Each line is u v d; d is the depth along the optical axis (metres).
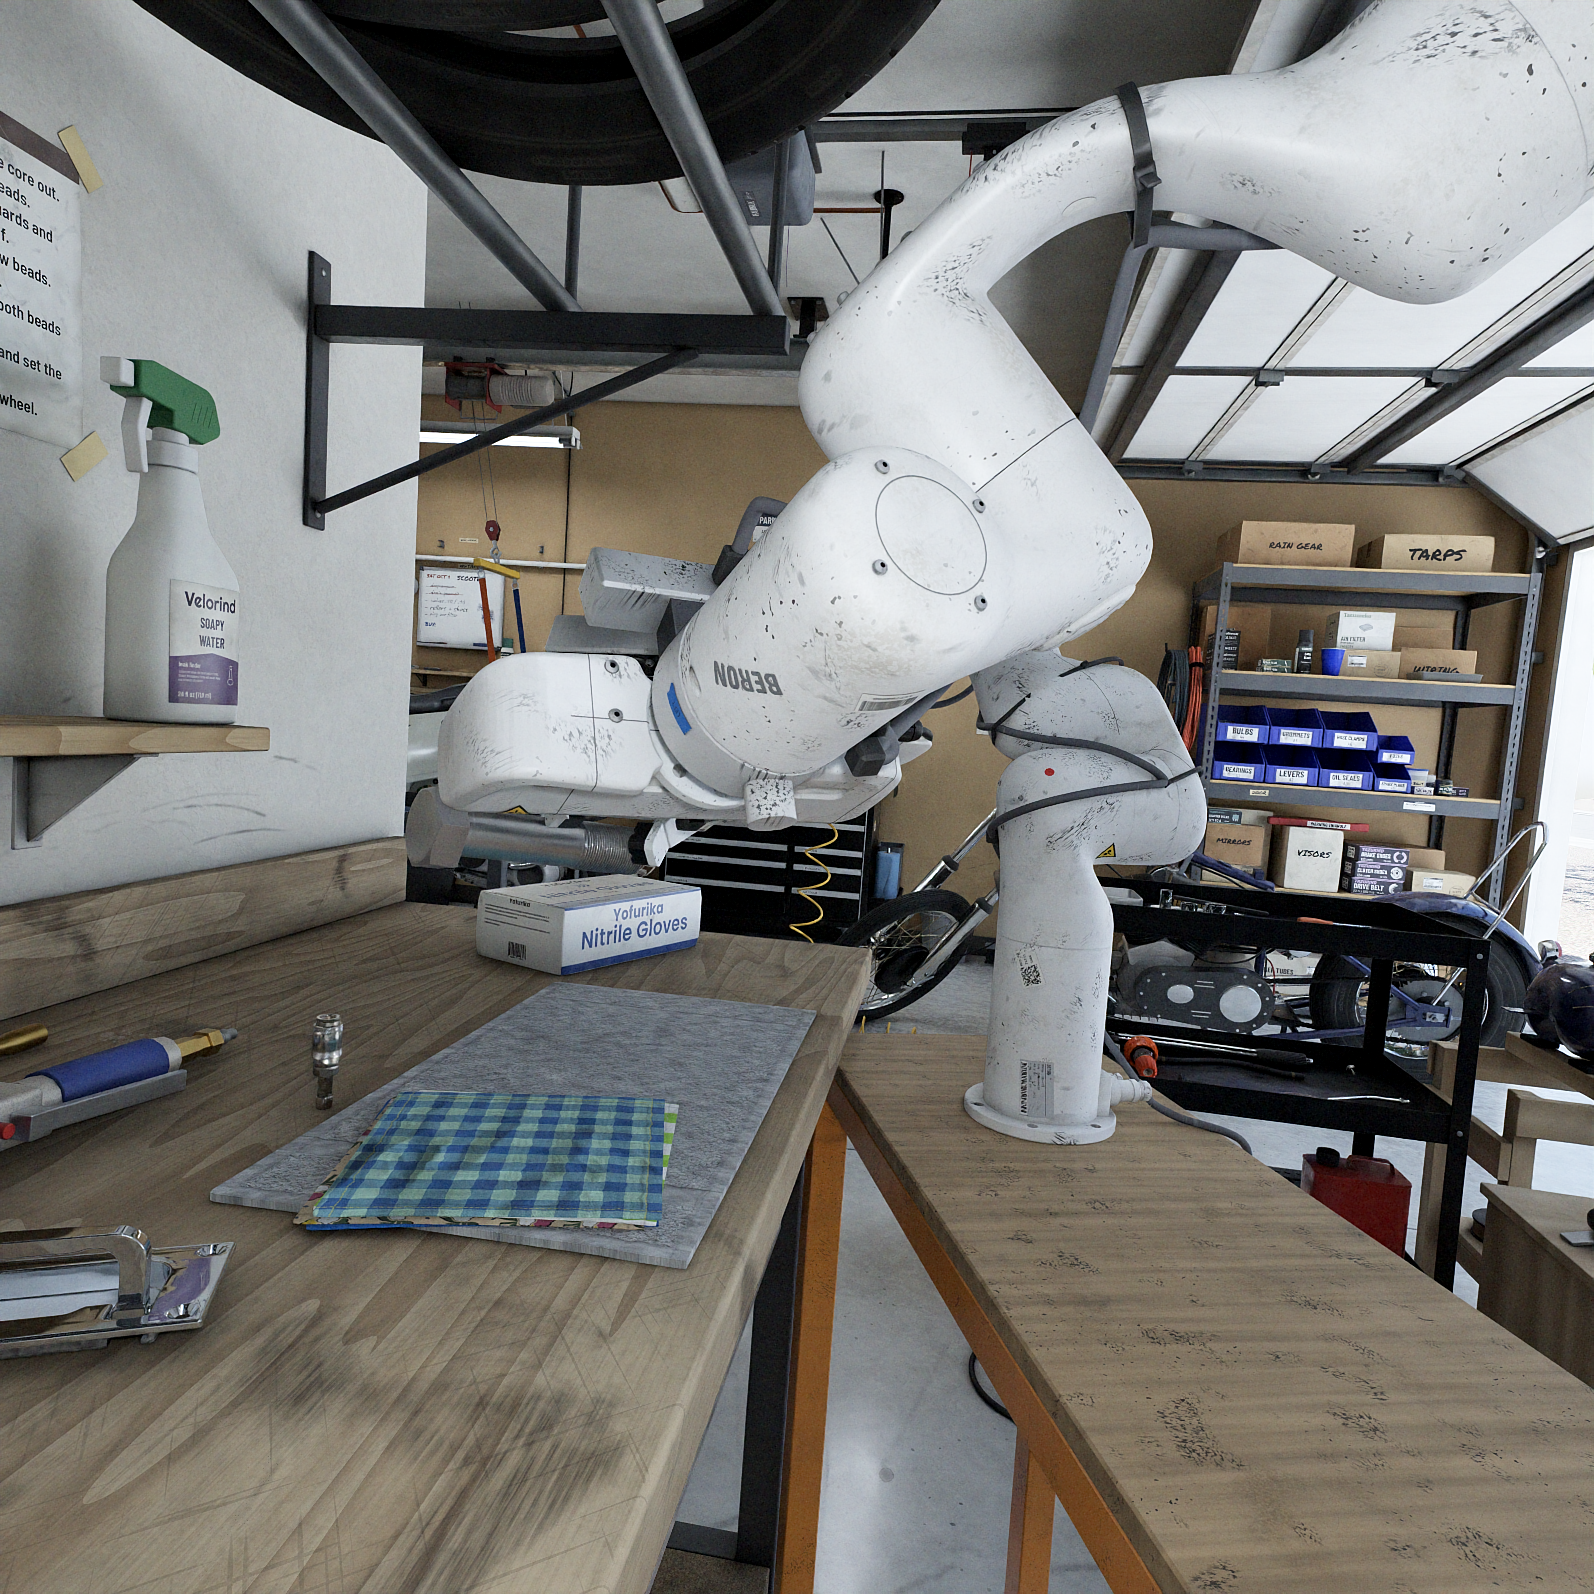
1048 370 4.724
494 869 2.284
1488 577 4.488
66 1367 0.403
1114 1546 0.477
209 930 0.984
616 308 4.365
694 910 1.175
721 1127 0.658
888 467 0.312
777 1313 1.188
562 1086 0.709
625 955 1.085
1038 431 0.349
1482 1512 0.478
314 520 1.118
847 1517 1.563
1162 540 5.274
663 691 0.395
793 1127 0.678
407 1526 0.336
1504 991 3.623
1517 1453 0.521
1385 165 0.298
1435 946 1.923
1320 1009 3.749
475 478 5.802
